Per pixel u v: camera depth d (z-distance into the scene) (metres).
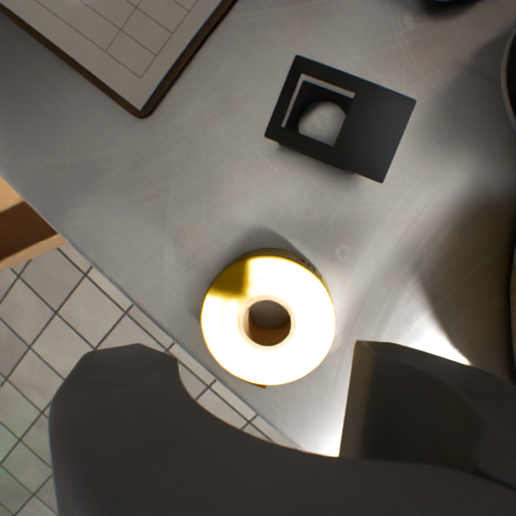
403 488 0.054
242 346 0.240
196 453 0.059
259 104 0.243
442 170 0.241
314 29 0.233
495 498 0.052
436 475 0.057
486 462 0.060
